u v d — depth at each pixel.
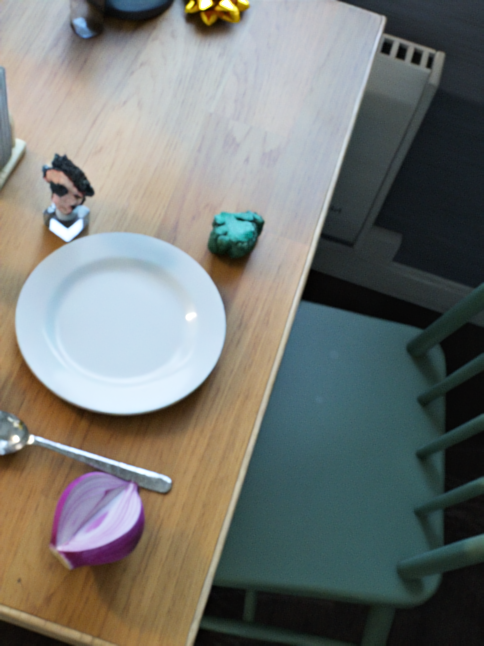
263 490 1.101
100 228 0.911
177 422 0.818
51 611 0.721
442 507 1.076
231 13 1.075
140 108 0.998
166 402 0.807
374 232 1.676
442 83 1.386
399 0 1.291
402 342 1.237
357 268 1.790
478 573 1.568
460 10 1.276
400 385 1.203
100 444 0.797
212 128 0.999
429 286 1.771
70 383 0.804
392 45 1.304
